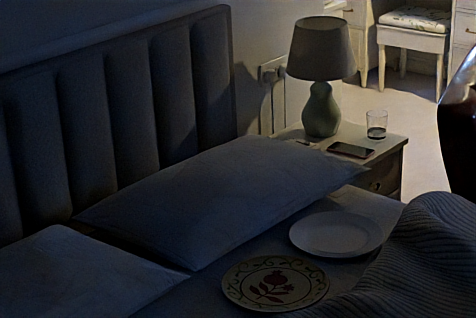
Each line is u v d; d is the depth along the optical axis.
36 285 1.914
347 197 2.527
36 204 2.296
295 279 2.116
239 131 2.999
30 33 2.135
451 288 1.968
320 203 2.498
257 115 3.051
